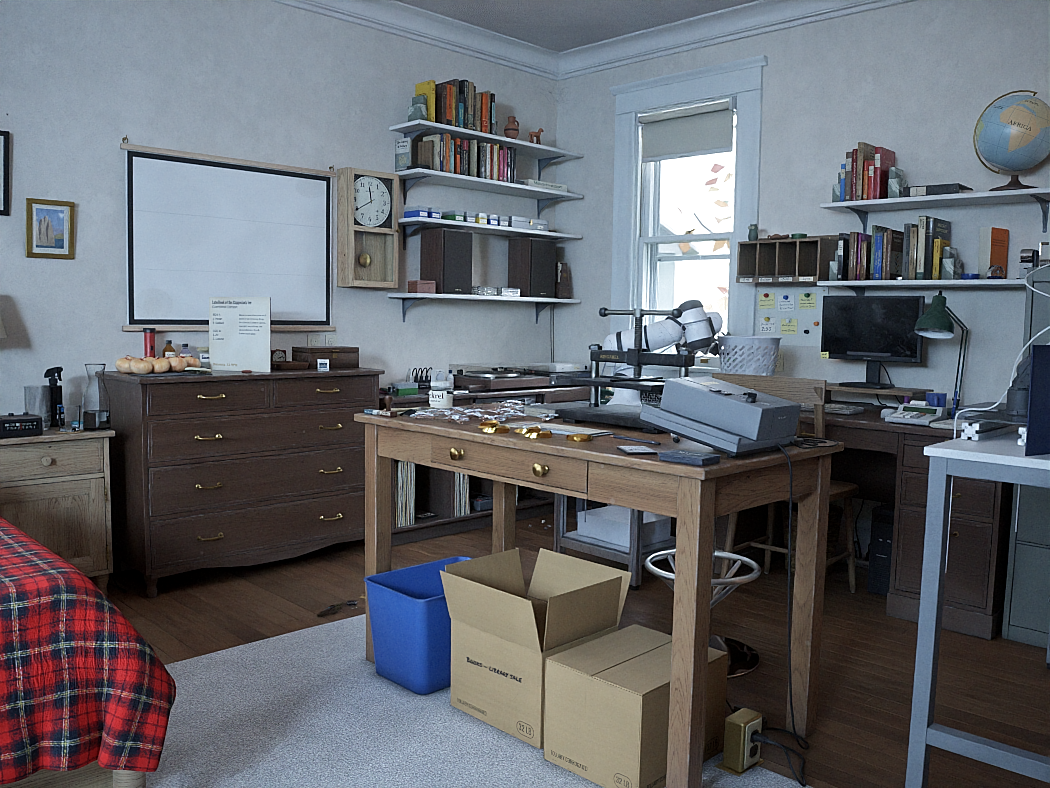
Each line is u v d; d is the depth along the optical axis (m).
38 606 1.644
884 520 3.559
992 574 3.070
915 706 1.943
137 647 1.737
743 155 4.486
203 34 3.817
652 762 2.028
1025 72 3.540
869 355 3.847
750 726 2.142
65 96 3.440
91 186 3.541
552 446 2.156
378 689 2.601
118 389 3.449
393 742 2.274
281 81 4.101
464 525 4.580
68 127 3.459
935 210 3.837
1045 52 3.480
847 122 4.101
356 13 4.323
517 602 2.230
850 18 4.058
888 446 3.321
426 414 2.613
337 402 3.898
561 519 3.922
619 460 2.008
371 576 2.723
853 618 3.313
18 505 3.081
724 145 4.593
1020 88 3.558
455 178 4.580
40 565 1.783
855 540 4.160
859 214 4.018
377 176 4.400
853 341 3.895
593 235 5.247
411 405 4.231
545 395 4.831
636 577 3.621
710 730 2.204
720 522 3.873
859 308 3.867
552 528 4.688
